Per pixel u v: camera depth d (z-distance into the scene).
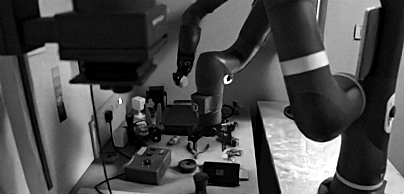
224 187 1.001
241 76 1.638
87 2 0.449
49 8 0.837
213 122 0.983
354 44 1.514
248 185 1.009
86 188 0.958
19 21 0.511
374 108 0.750
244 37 0.951
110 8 0.450
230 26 1.549
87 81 0.510
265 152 1.789
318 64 0.644
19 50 0.519
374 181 0.795
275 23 0.667
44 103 0.834
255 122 1.726
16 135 0.605
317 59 0.643
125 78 0.509
